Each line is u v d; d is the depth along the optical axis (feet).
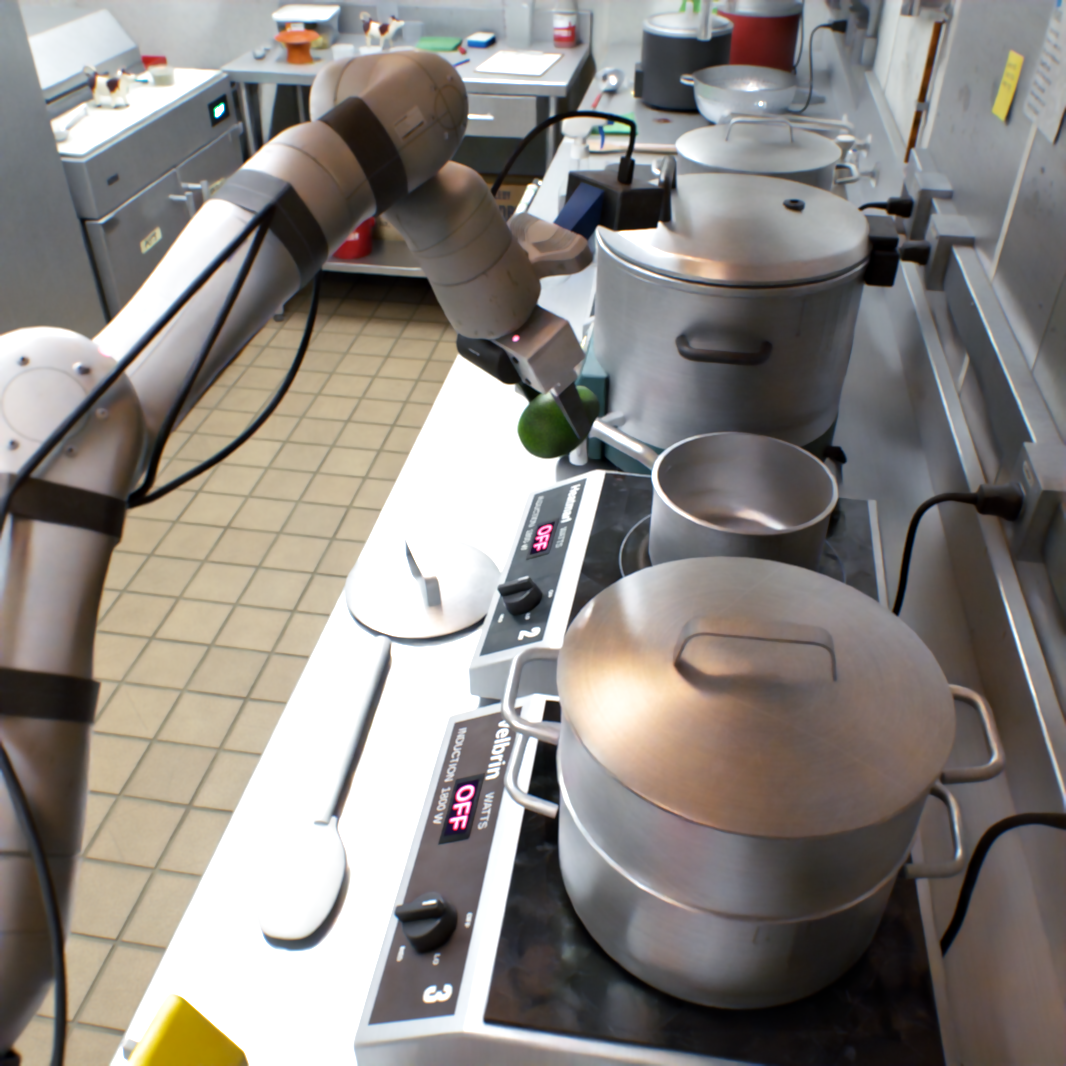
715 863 2.002
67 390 1.549
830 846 1.955
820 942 2.184
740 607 2.374
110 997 5.767
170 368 1.875
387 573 4.039
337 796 3.178
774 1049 2.264
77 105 9.841
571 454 4.407
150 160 9.486
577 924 2.508
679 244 3.956
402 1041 2.374
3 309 7.746
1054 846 2.854
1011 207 4.142
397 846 3.086
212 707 7.543
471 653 3.756
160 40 12.784
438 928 2.523
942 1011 2.348
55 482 1.505
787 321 3.958
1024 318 3.843
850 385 5.374
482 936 2.500
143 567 8.866
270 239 1.874
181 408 1.907
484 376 5.452
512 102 10.620
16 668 1.423
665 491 3.667
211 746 7.244
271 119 13.140
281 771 3.315
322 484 9.877
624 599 2.427
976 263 4.498
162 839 6.616
